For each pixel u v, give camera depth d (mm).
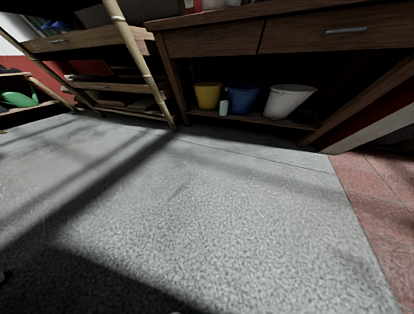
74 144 1021
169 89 866
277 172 706
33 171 780
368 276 370
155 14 813
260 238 456
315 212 523
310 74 807
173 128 1101
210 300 344
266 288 358
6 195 643
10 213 565
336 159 776
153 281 377
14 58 1262
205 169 744
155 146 958
